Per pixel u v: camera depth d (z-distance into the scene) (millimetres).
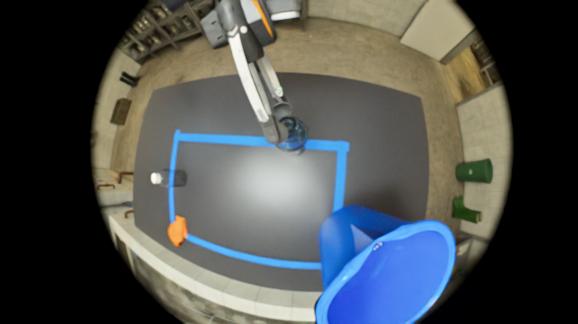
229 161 403
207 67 1318
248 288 379
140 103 1275
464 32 698
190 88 456
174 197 377
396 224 170
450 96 1279
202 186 388
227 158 405
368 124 423
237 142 413
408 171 396
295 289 325
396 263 231
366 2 1074
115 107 1087
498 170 575
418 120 429
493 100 618
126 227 358
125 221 394
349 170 399
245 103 436
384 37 1423
